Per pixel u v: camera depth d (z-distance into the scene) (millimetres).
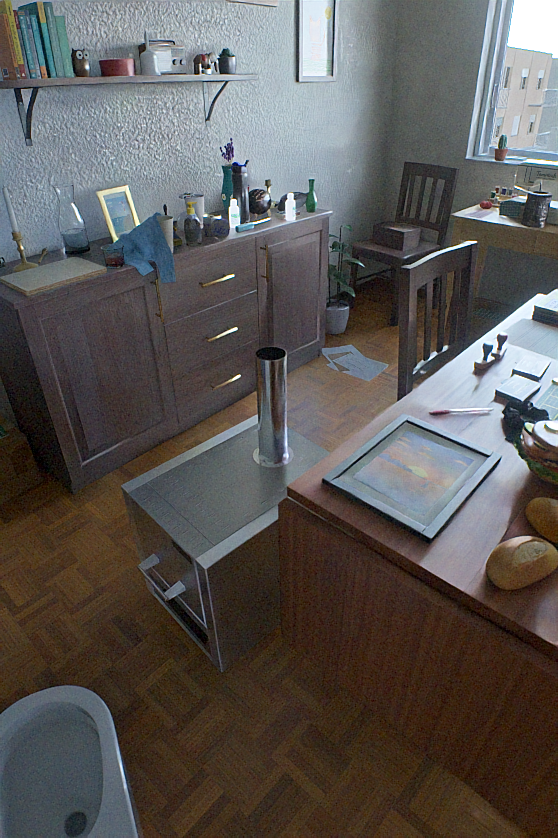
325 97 2798
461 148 3081
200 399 2302
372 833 1068
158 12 1940
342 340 3127
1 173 1756
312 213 2441
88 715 1001
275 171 2733
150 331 1958
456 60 2878
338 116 2934
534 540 736
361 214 3469
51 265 1755
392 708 946
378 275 3538
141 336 1931
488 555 774
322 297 2710
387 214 3623
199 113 2255
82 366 1788
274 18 2349
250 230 2178
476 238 2749
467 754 842
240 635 1352
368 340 3124
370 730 1253
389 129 3339
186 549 1166
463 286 1715
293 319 2595
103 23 1808
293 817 1097
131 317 1866
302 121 2739
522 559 705
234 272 2166
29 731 1009
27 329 1588
